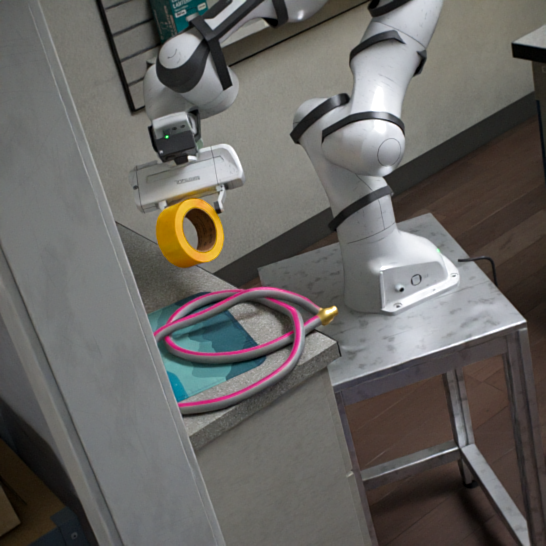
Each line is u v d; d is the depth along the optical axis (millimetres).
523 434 2004
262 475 1708
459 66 4024
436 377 3042
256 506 1721
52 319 1250
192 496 1459
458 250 2135
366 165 1808
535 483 2078
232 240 3648
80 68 3135
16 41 1125
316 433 1751
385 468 2562
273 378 1633
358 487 1973
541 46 2495
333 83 3699
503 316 1910
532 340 3085
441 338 1897
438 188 4004
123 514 1399
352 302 2036
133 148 3318
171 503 1441
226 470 1660
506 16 4090
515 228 3633
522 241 3552
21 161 1168
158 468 1410
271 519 1750
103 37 3148
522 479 2091
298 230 3802
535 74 2589
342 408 1881
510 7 4088
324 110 1881
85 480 1356
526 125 4285
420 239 2041
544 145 2706
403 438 2854
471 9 3973
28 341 1248
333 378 1870
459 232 3696
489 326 1894
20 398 1525
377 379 1872
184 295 1937
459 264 2090
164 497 1431
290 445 1725
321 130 1878
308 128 1911
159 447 1400
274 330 1771
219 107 1961
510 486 2612
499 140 4227
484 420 2839
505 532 2490
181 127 1900
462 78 4052
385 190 1940
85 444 1330
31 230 1200
